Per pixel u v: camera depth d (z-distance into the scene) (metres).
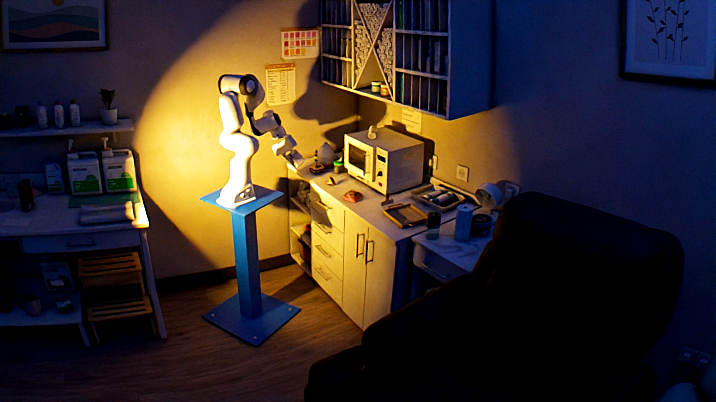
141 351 1.753
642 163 1.216
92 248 1.750
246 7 2.694
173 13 2.490
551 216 0.983
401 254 1.732
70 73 2.214
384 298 1.771
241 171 2.144
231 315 2.171
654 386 0.513
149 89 2.419
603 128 1.398
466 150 2.099
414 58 2.084
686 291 0.898
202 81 2.564
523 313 0.922
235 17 2.662
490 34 1.955
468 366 0.939
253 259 2.174
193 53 2.542
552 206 1.020
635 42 1.284
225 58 2.631
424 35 2.029
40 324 1.587
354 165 2.439
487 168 1.957
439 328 1.059
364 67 2.459
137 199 2.116
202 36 2.568
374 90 2.429
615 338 0.669
